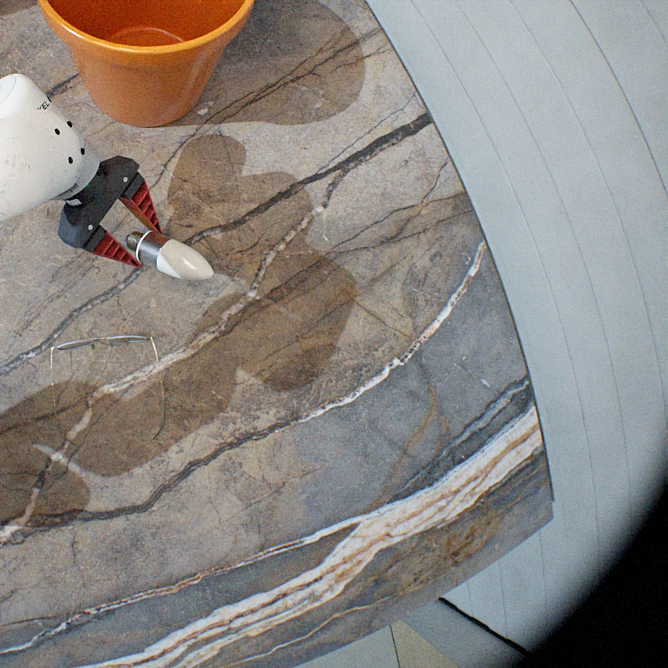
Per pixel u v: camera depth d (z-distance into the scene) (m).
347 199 0.795
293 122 0.835
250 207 0.797
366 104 0.841
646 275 0.450
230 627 0.607
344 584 0.617
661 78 0.366
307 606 0.610
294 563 0.636
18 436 0.711
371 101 0.843
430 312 0.737
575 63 0.507
